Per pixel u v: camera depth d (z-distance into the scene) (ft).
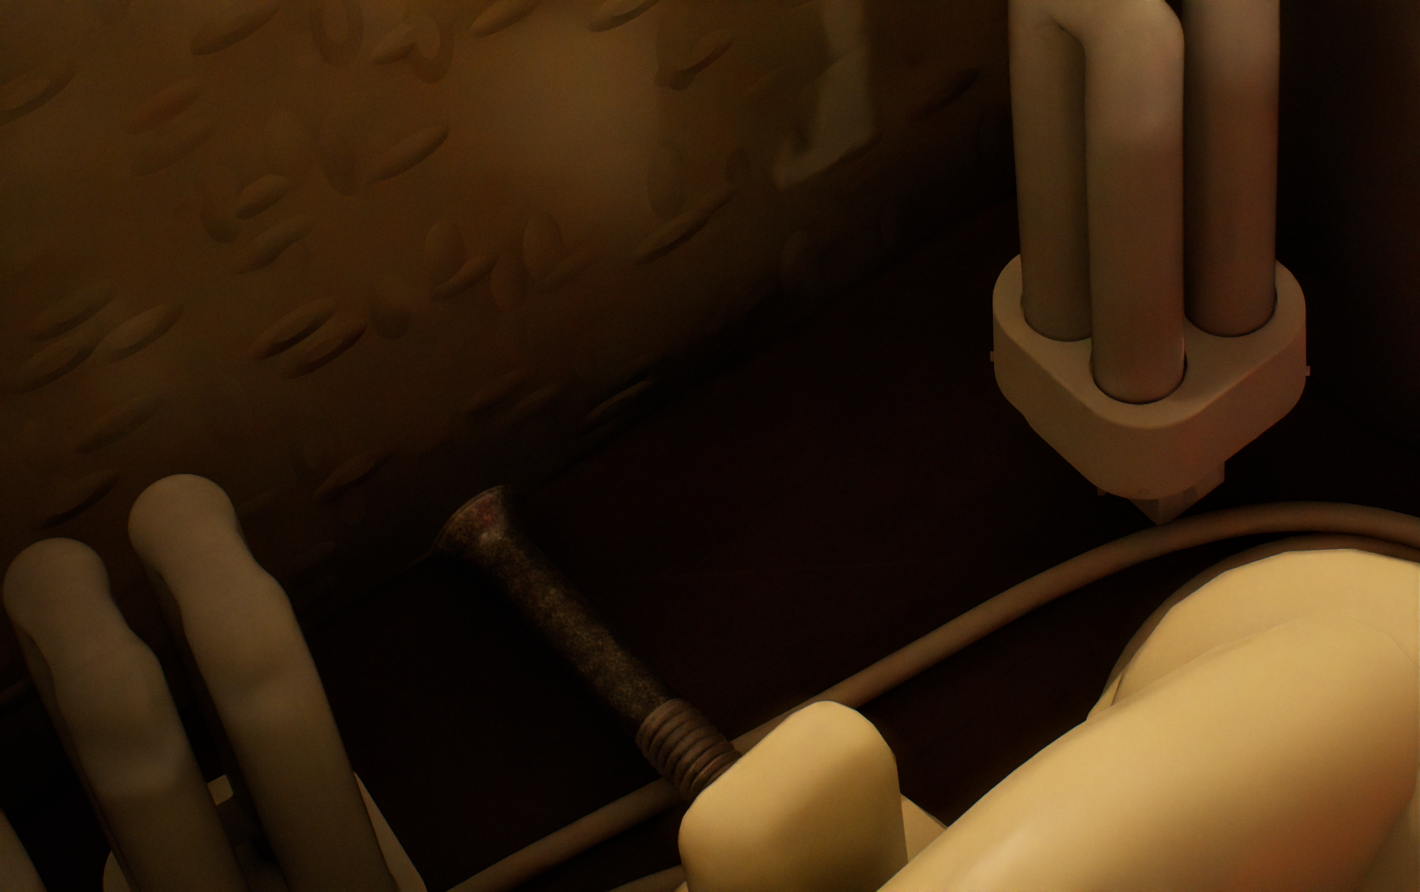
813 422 1.671
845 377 1.686
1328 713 1.135
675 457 1.663
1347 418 1.651
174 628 1.270
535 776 1.557
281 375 1.619
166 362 1.565
